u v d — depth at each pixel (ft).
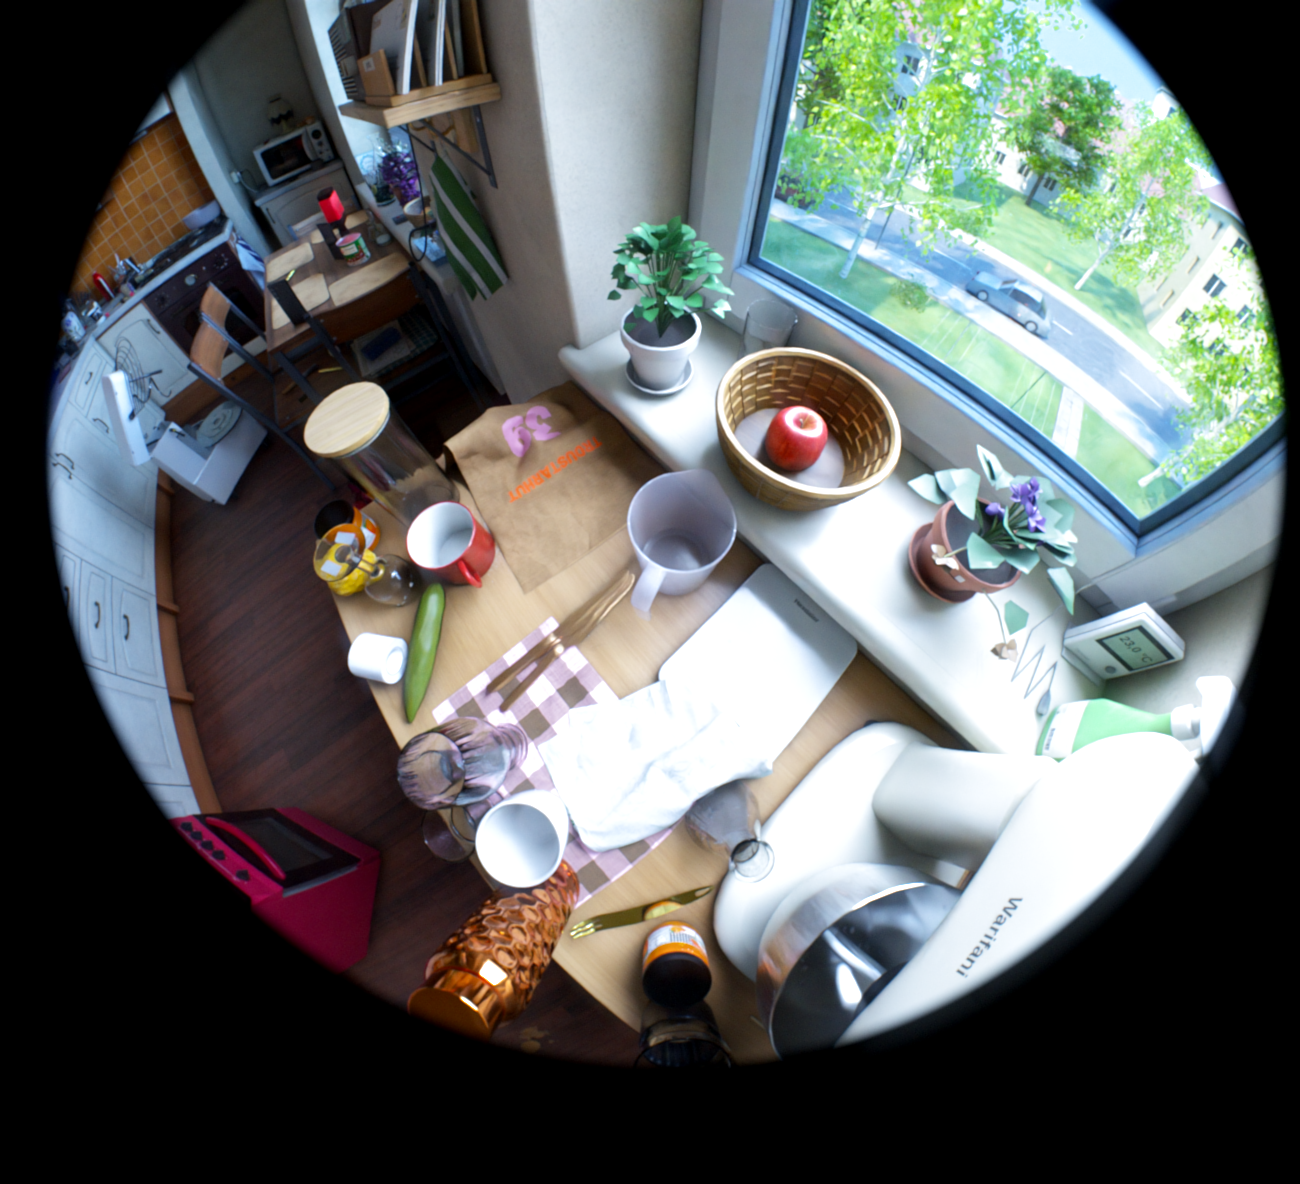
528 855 0.956
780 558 1.416
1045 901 0.310
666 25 1.090
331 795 2.709
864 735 1.238
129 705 1.817
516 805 1.094
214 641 3.358
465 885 2.443
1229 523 0.609
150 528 3.524
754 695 1.360
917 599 1.292
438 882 2.415
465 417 5.642
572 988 1.922
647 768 1.188
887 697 1.391
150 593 3.007
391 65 0.912
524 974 0.478
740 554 1.755
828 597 1.318
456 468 1.964
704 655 1.444
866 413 1.533
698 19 1.135
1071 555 0.981
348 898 1.825
